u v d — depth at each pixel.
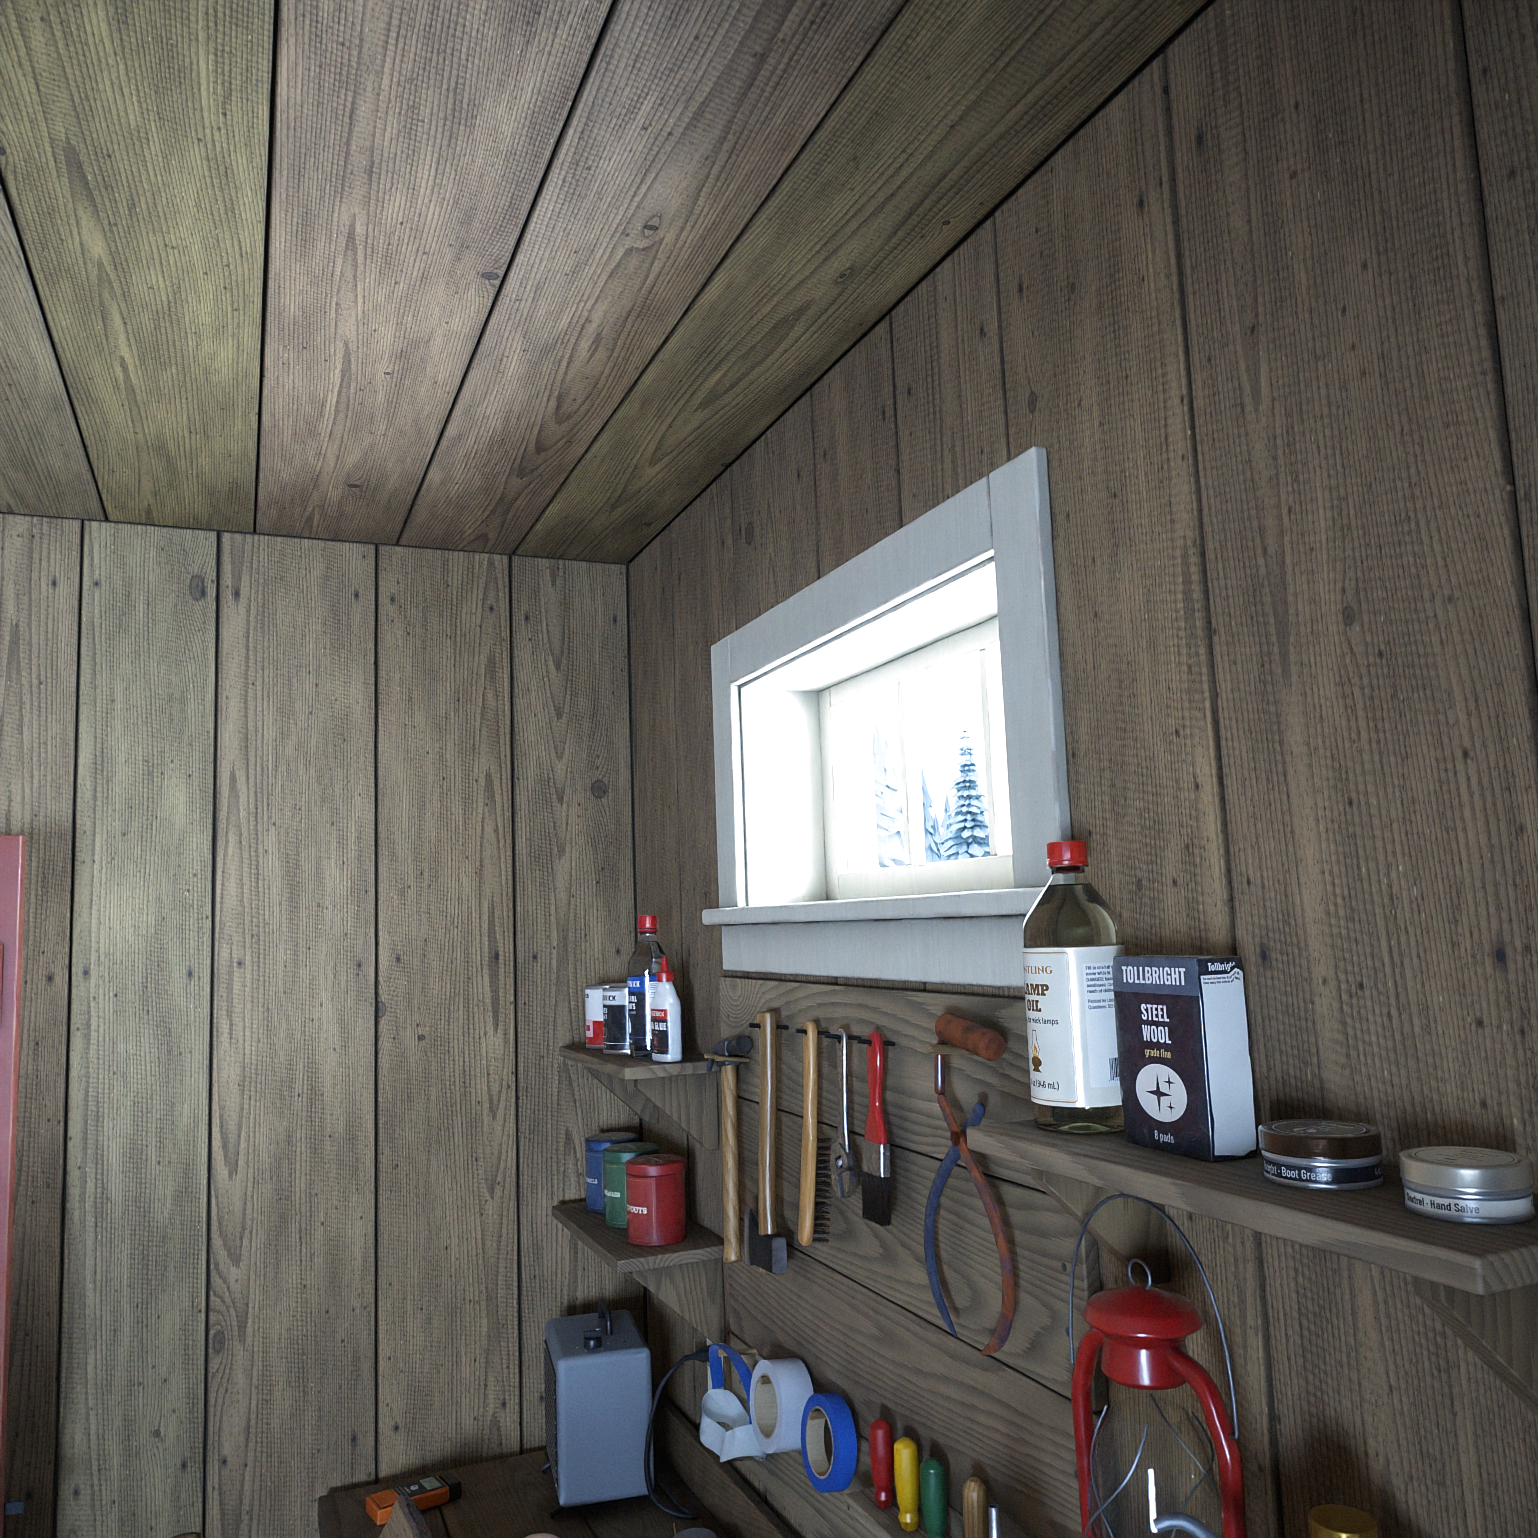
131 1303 2.121
